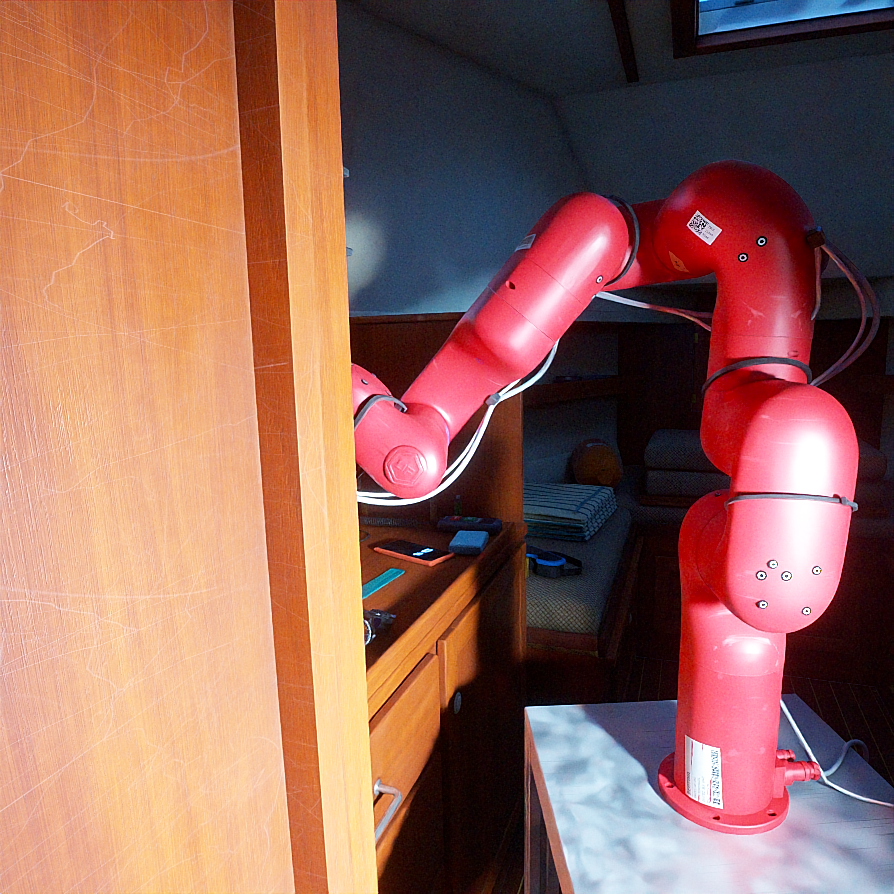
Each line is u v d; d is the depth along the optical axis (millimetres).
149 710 223
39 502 182
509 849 1516
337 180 298
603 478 2462
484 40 1558
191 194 235
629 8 1412
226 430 258
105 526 204
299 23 260
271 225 260
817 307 528
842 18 1432
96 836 203
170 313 228
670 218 544
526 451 2733
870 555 2115
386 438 593
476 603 1102
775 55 1653
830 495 474
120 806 212
